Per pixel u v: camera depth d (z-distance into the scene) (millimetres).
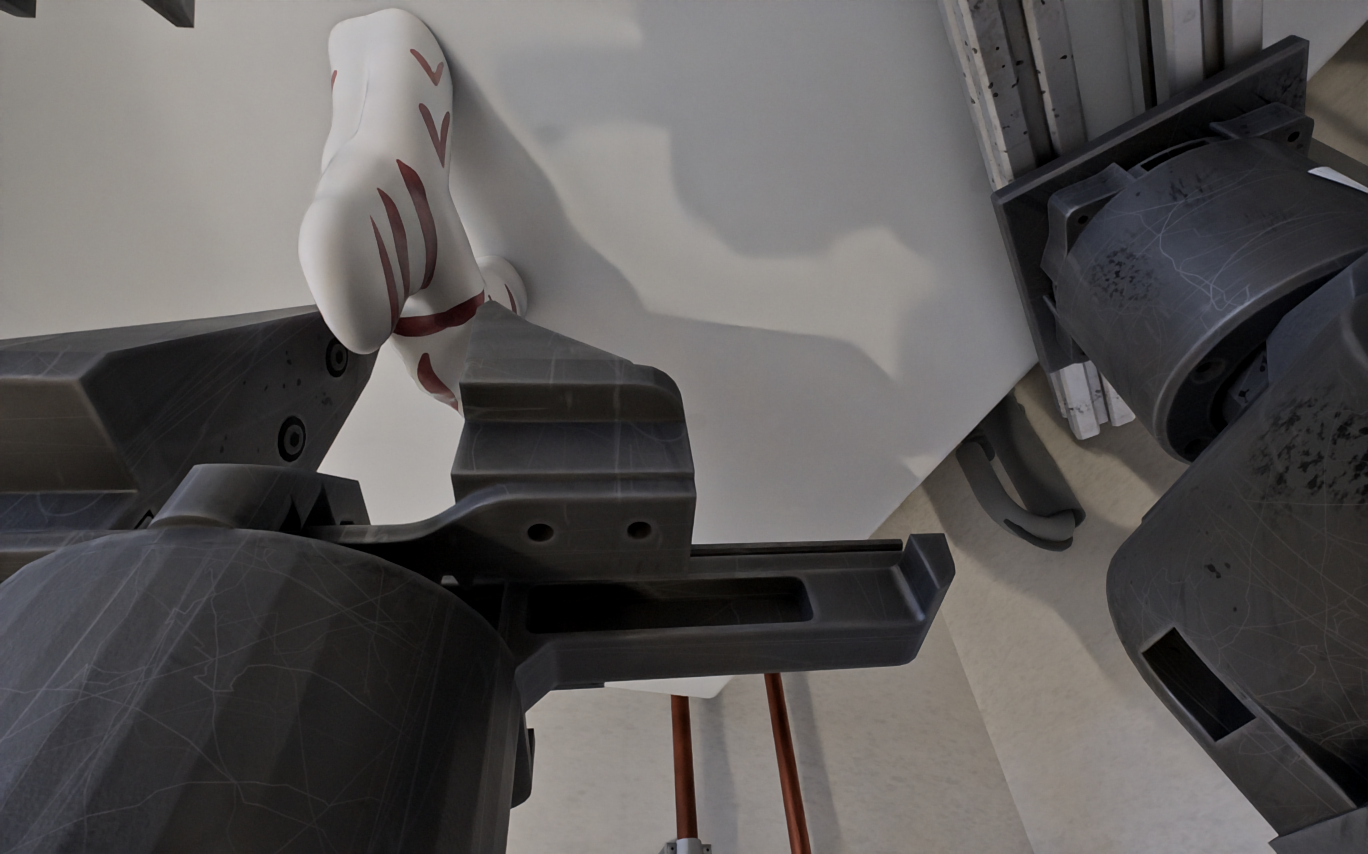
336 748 53
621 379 86
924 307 222
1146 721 508
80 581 57
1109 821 515
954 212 198
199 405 97
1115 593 127
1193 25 148
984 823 567
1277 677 98
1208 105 155
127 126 165
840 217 197
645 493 79
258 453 111
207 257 191
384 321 120
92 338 89
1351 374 87
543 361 88
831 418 256
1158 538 119
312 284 109
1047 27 146
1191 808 466
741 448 264
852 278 212
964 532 730
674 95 170
